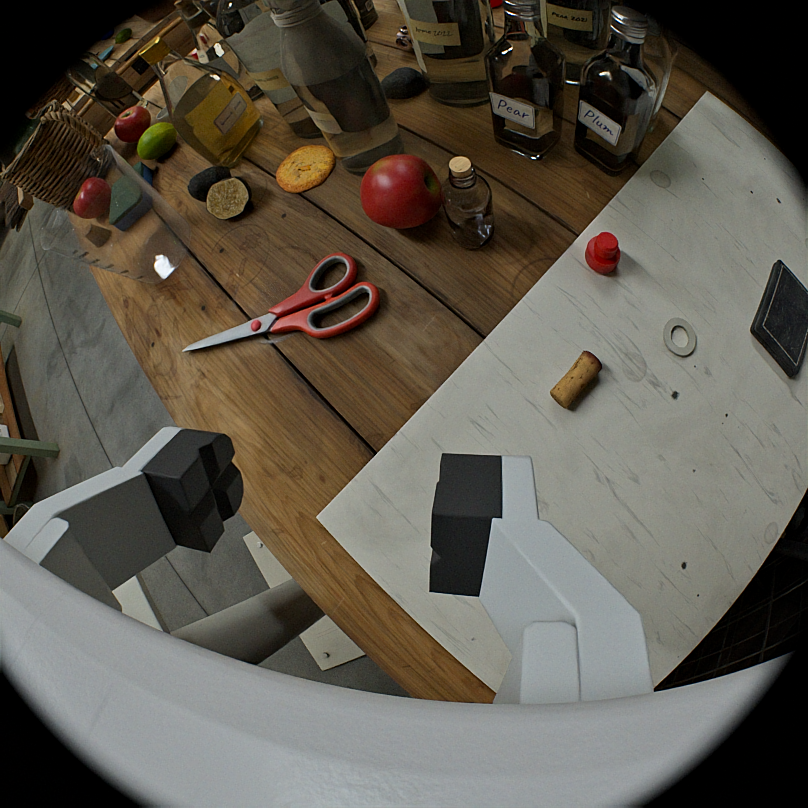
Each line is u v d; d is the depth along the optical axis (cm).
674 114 31.7
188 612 134.3
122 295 46.2
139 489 6.4
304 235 39.9
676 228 30.4
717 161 29.4
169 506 6.8
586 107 26.9
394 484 34.0
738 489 26.5
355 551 34.1
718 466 27.4
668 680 72.6
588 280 32.1
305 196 40.9
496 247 35.0
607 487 29.9
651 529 28.4
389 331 36.4
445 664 31.5
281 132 43.3
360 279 37.7
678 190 30.5
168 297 43.6
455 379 33.9
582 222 33.3
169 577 138.0
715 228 29.2
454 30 26.1
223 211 41.1
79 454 158.9
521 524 5.3
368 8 40.2
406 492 33.7
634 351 30.5
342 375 36.9
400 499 33.8
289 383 38.1
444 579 6.2
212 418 39.7
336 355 37.3
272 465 37.5
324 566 35.2
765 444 26.1
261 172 42.9
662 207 30.9
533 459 31.7
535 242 34.2
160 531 6.9
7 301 209.2
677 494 28.2
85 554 5.2
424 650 32.1
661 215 30.9
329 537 35.4
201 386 40.6
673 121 31.6
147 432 147.7
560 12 24.3
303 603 83.2
